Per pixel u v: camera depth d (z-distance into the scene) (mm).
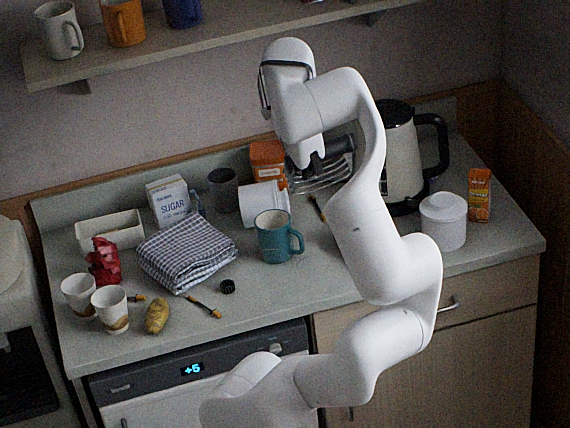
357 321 1540
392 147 2253
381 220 1459
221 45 2074
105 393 2188
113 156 2403
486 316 2376
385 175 2295
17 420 2398
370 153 1455
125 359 2132
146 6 2184
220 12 2144
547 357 2774
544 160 2431
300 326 2220
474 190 2251
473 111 2591
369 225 1451
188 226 2292
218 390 1727
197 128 2417
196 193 2503
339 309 2228
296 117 1442
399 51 2430
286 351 2255
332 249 2294
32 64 2069
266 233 2216
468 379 2490
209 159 2450
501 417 2619
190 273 2223
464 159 2493
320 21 2099
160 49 2050
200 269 2234
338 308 2225
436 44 2444
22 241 2331
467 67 2511
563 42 2175
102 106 2310
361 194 1449
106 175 2418
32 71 2047
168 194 2352
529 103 2439
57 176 2394
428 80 2505
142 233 2355
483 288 2306
